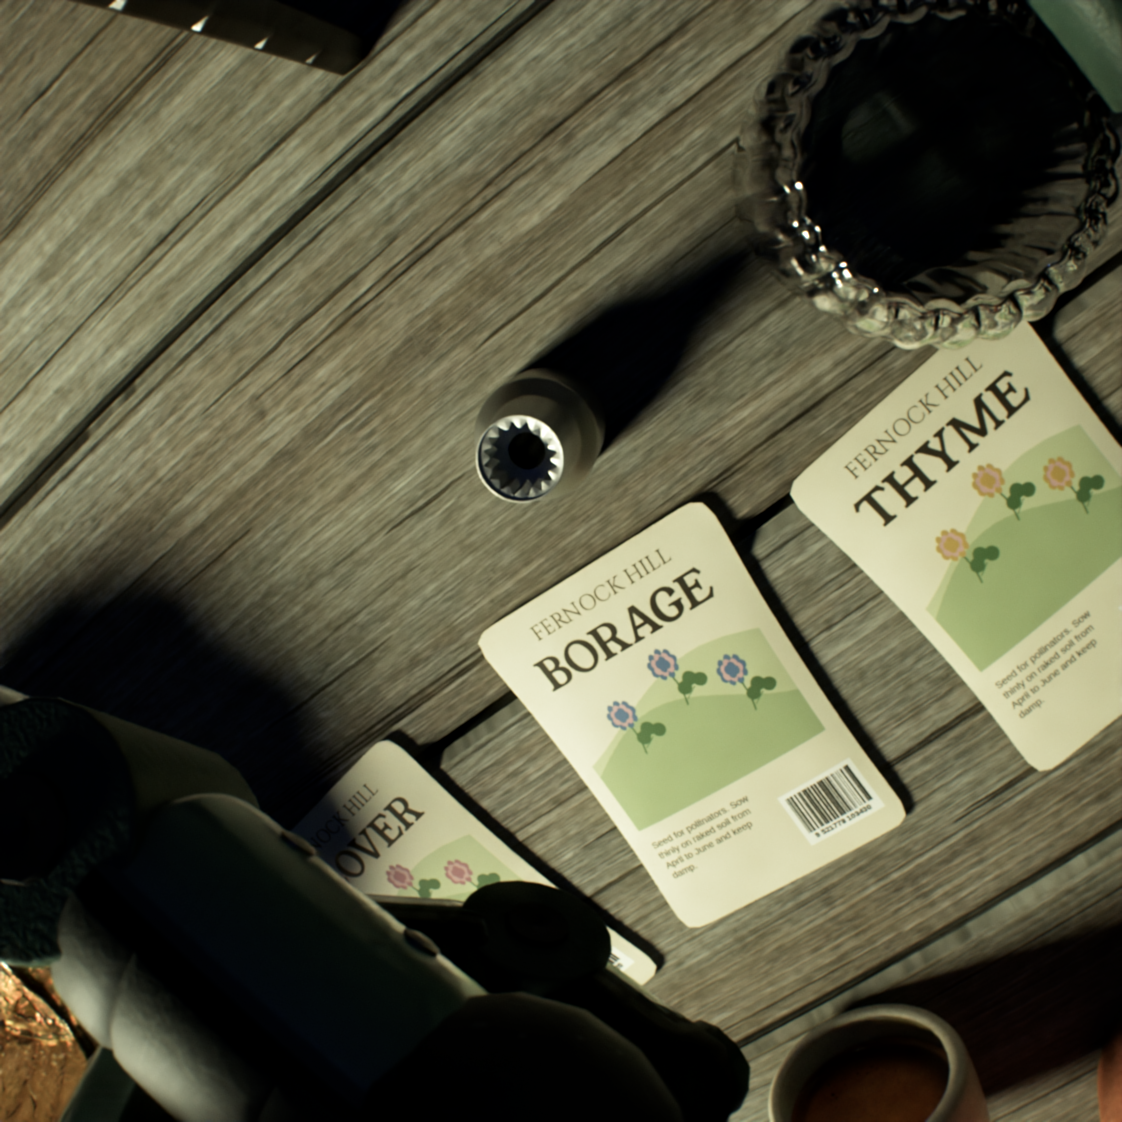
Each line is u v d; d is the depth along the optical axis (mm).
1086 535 271
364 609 310
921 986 321
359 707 319
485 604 304
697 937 326
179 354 296
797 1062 317
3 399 307
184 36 270
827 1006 329
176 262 288
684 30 255
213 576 313
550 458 255
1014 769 297
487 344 284
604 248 273
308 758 326
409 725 318
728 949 325
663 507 290
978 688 289
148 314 293
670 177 265
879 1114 298
